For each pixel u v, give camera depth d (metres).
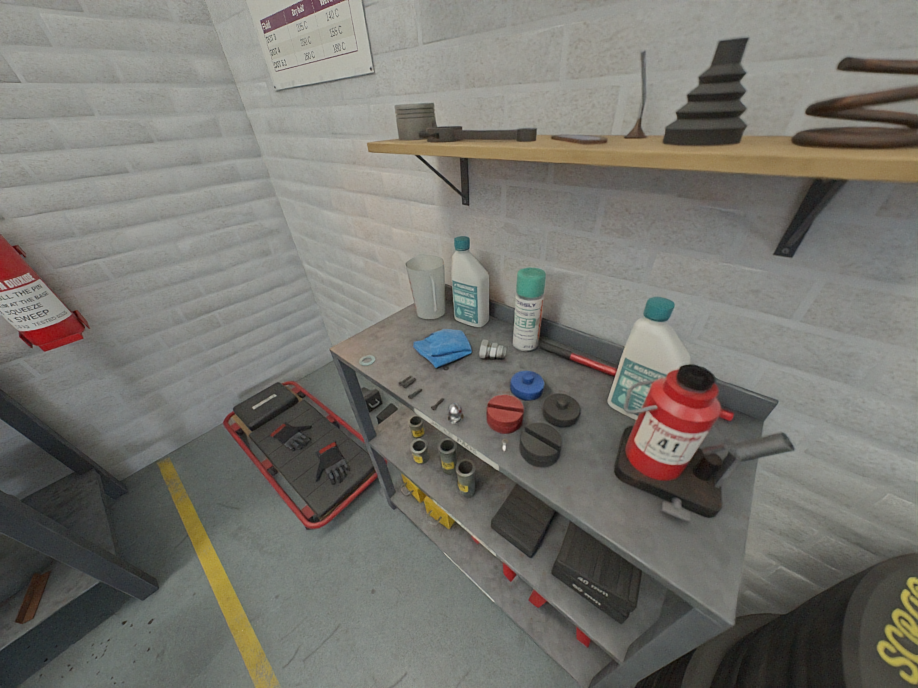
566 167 0.654
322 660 0.991
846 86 0.398
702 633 0.422
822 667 0.384
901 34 0.359
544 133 0.649
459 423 0.635
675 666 0.702
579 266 0.740
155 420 1.541
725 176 0.508
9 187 1.019
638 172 0.579
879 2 0.358
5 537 0.951
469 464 0.871
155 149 1.225
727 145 0.392
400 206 1.037
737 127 0.381
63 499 1.240
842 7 0.374
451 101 0.747
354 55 0.855
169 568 1.215
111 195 1.183
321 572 1.181
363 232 1.249
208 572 1.198
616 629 0.665
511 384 0.686
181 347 1.514
